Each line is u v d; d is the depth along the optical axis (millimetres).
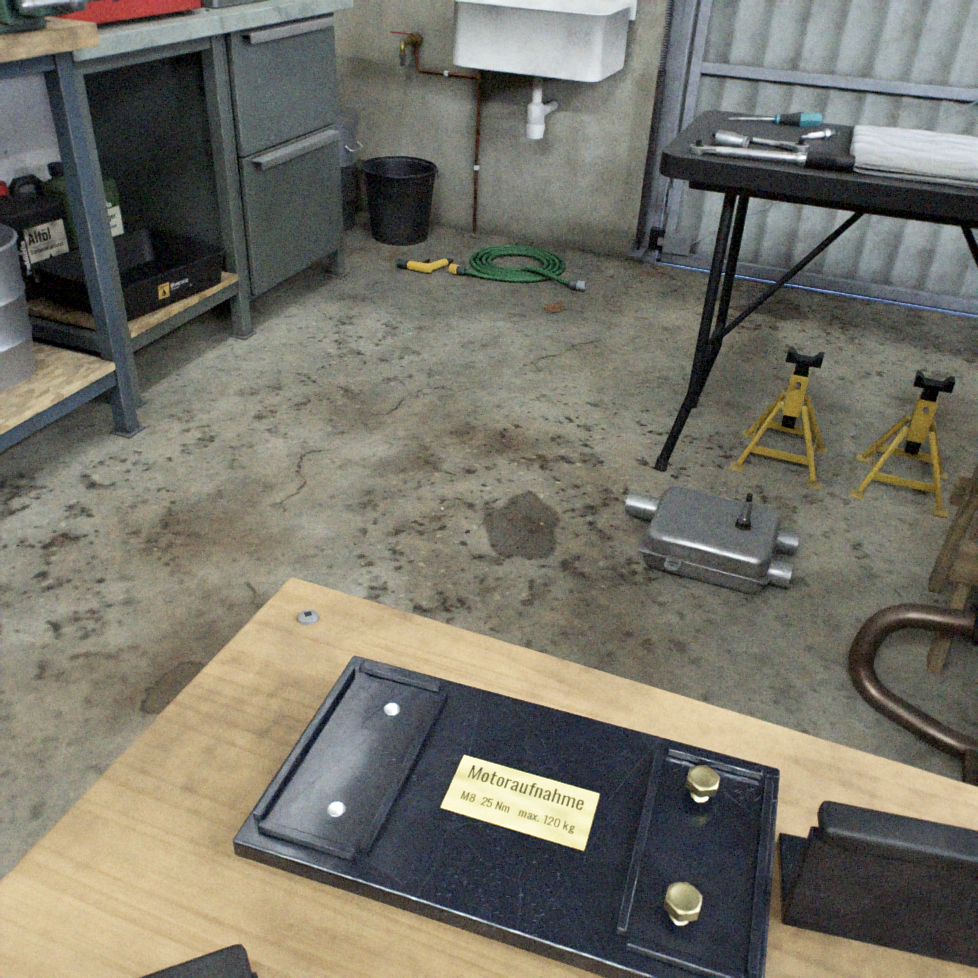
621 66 3177
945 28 2874
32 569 1888
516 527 2081
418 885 374
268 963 372
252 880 402
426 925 388
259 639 524
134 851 411
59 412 2104
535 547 2023
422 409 2513
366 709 449
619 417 2526
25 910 387
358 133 3732
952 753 1573
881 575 1997
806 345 2974
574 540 2051
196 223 2739
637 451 2381
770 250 3373
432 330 2943
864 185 1787
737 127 2116
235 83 2491
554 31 2934
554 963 377
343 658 514
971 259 3141
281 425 2408
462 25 3028
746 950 358
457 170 3654
